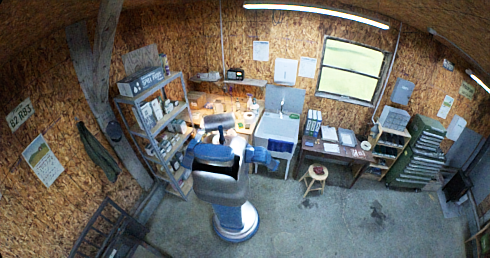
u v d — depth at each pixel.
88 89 0.992
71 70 0.795
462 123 1.299
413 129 1.742
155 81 1.412
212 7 1.876
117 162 1.501
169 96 2.257
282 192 2.383
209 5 1.864
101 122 1.202
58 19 0.356
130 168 1.649
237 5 1.794
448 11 0.251
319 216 2.029
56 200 0.683
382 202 2.045
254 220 1.785
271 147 2.121
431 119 1.578
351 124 2.365
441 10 0.300
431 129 1.456
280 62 2.022
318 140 2.090
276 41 1.981
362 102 2.162
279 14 1.745
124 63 1.365
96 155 1.108
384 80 1.777
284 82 2.198
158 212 2.024
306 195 2.321
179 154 2.090
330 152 2.003
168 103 1.732
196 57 2.443
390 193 2.146
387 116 1.773
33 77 0.426
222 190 0.995
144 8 1.343
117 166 1.365
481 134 1.138
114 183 1.456
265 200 2.281
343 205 2.124
